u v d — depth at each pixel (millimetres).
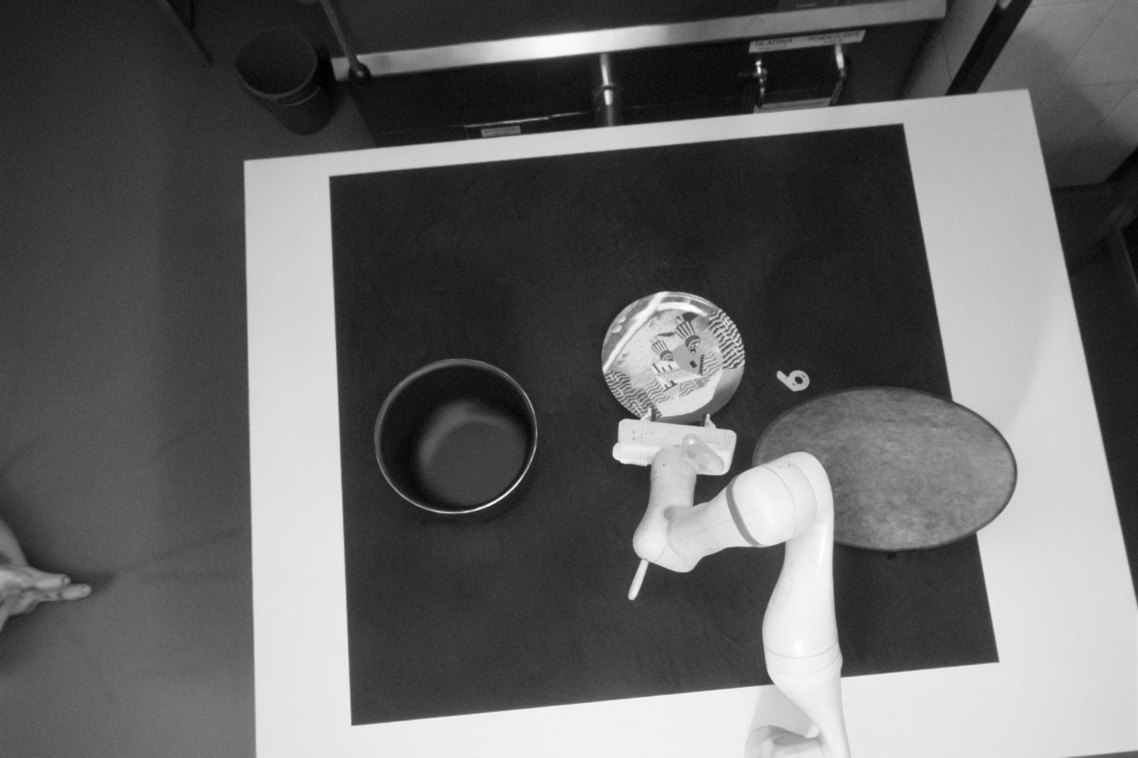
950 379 1491
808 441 1260
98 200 2459
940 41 1987
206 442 2325
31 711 2200
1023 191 1555
